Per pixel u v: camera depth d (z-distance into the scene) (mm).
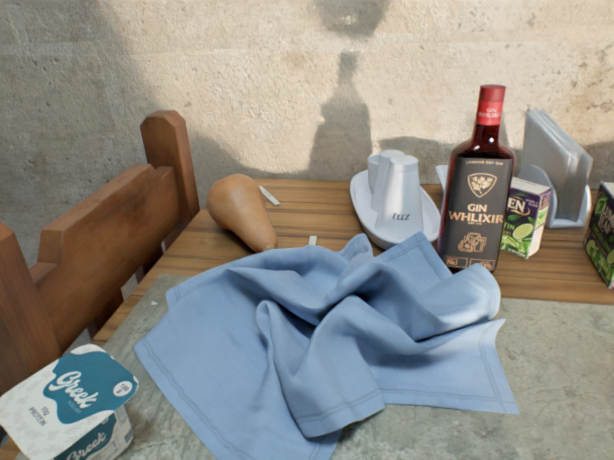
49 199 796
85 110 701
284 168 688
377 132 636
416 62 583
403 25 566
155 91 666
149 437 285
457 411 293
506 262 448
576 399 298
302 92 628
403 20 563
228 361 339
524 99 581
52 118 718
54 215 813
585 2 520
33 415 242
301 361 307
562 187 484
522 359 331
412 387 310
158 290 428
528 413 290
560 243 476
